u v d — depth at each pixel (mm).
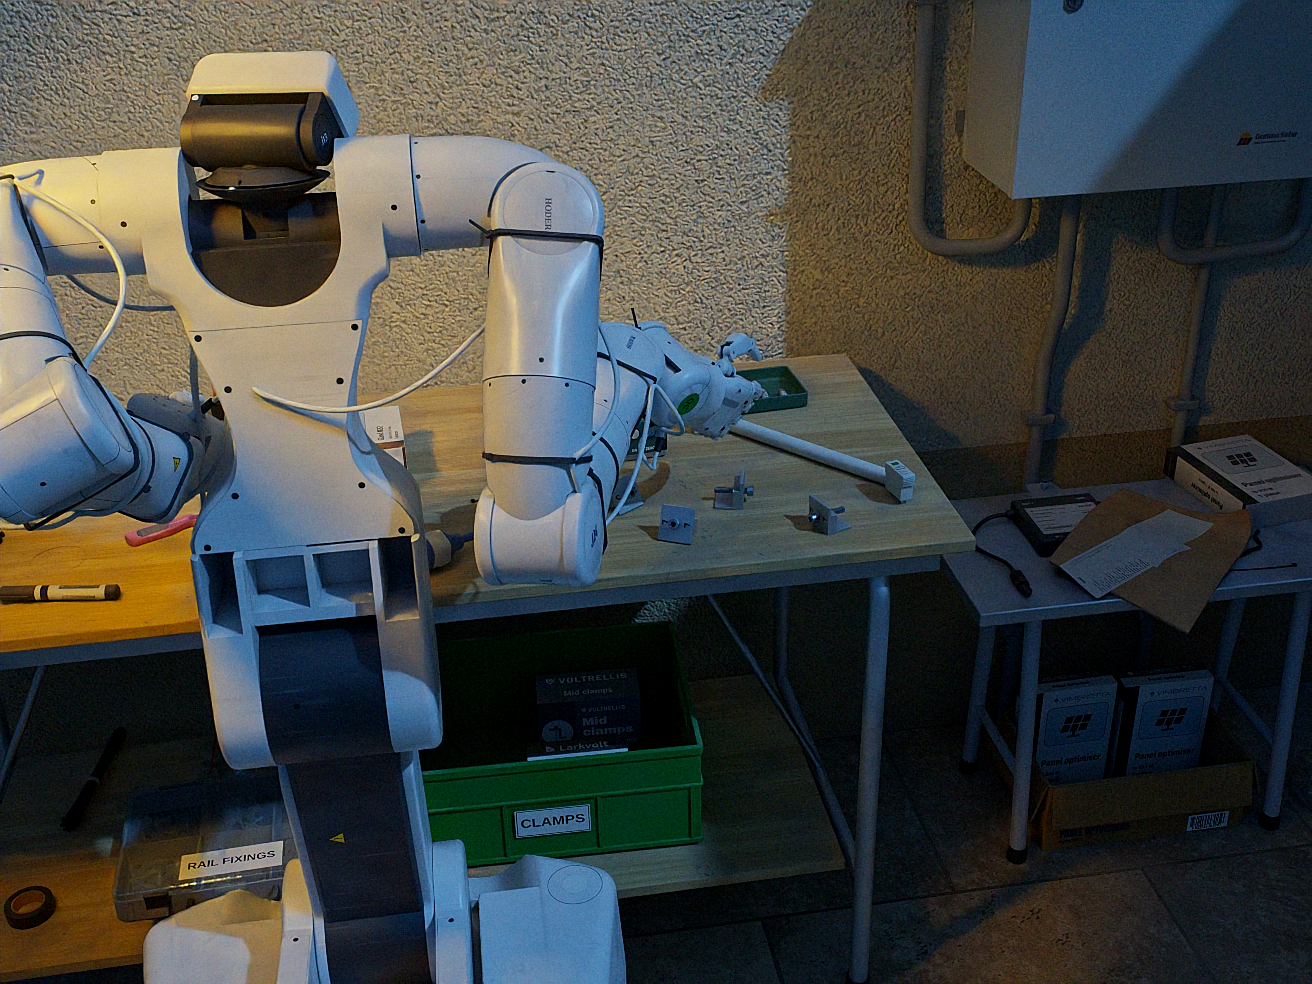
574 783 1935
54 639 1568
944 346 2256
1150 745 2419
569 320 1190
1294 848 2312
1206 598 2034
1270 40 1900
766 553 1681
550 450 1177
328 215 1224
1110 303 2268
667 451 1913
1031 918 2191
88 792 2113
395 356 2119
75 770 2184
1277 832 2345
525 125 1995
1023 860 2291
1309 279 2305
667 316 2158
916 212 2105
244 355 1232
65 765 2195
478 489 1832
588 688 2141
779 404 2010
